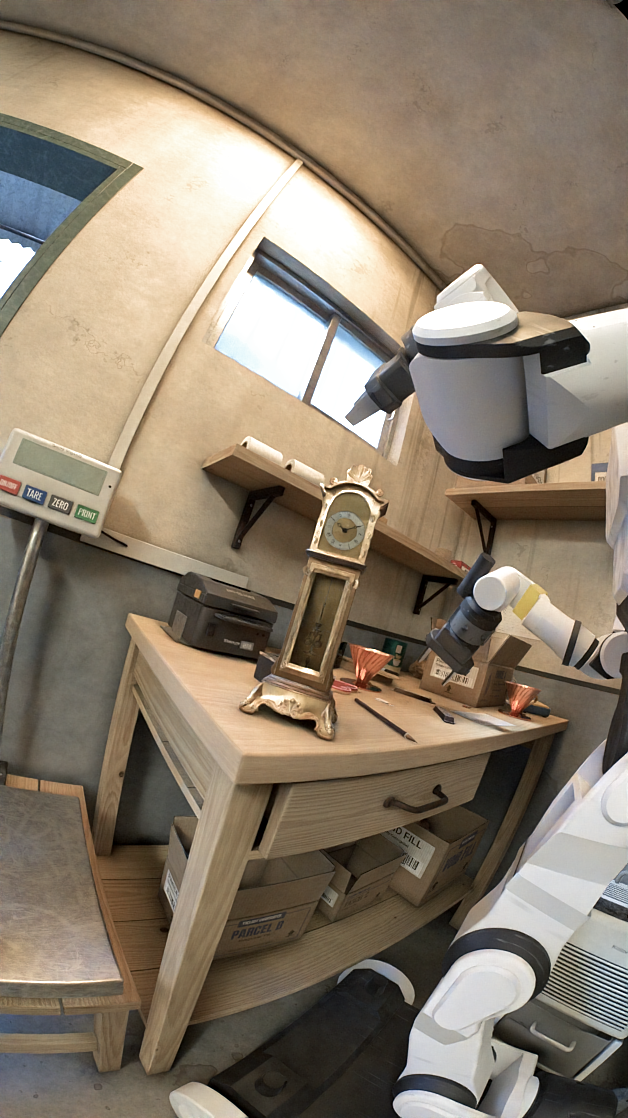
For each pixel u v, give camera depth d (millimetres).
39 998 179
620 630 499
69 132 502
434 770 489
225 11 323
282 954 550
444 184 936
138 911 561
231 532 965
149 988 363
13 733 653
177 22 346
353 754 368
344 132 816
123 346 753
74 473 631
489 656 1126
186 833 691
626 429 320
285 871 743
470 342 198
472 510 1451
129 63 477
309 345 1199
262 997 413
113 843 783
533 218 923
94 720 772
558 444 216
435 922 896
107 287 702
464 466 278
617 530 387
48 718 706
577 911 231
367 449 1226
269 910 557
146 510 832
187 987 282
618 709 336
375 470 1253
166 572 870
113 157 605
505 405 226
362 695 702
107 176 646
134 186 671
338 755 355
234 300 1008
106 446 763
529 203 867
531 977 200
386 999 429
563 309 1290
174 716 507
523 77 391
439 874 824
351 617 1230
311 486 858
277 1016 458
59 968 215
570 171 653
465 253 1237
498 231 1057
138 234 715
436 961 696
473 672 909
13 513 652
